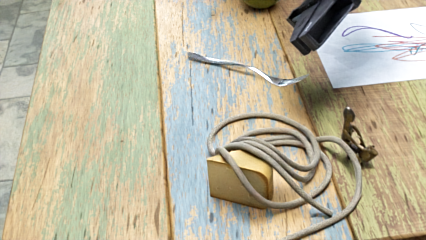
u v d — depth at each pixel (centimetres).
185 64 100.4
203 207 75.0
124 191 78.0
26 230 73.7
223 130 86.4
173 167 81.1
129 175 80.3
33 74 253.8
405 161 78.6
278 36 105.8
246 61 99.8
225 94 93.1
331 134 84.0
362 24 106.5
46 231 73.4
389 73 94.3
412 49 99.2
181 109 90.9
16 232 73.5
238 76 96.6
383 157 79.5
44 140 87.3
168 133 86.7
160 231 72.3
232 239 70.6
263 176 71.0
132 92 95.2
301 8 86.7
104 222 74.0
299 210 73.4
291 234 69.6
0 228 185.7
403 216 71.3
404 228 69.8
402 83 92.1
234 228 71.9
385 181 76.1
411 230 69.5
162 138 86.2
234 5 115.3
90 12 117.3
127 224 73.5
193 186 78.0
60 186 79.5
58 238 72.4
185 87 95.3
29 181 80.7
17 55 267.0
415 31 103.6
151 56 103.0
